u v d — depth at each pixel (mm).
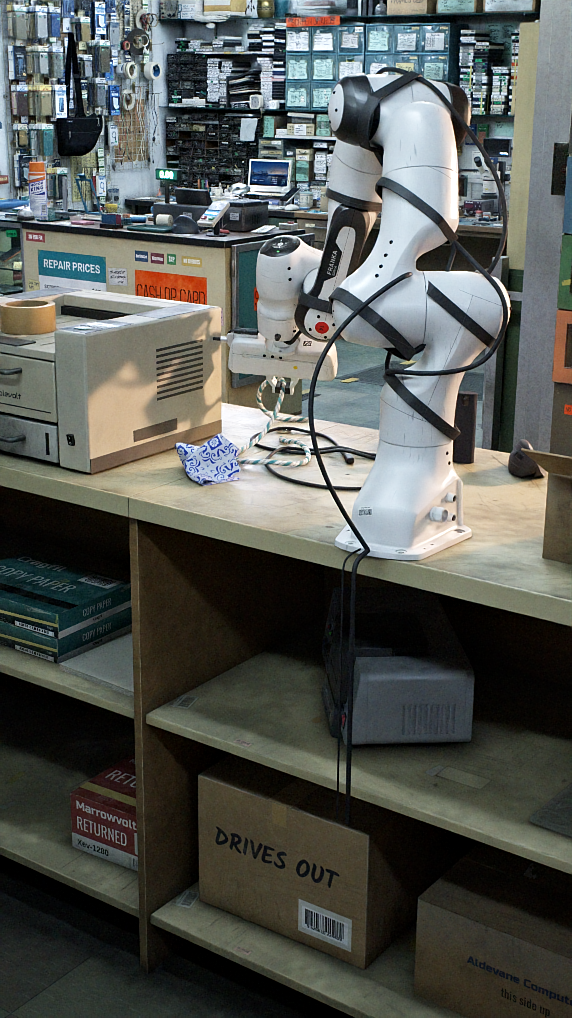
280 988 2511
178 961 2584
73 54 8624
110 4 8838
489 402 5165
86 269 6201
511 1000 2192
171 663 2432
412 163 1973
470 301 1963
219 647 2543
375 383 7408
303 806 2378
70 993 2493
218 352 2596
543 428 4946
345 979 2344
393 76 2076
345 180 2229
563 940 2146
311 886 2390
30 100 8479
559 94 4643
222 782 2457
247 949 2422
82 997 2483
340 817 2344
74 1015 2435
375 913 2361
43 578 2749
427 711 2235
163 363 2472
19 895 2787
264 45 8961
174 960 2587
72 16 8561
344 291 1973
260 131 9123
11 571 2786
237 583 2552
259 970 2383
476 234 7935
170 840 2528
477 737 2324
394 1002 2288
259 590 2615
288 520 2143
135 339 2399
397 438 2027
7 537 3300
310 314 2330
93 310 2666
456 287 1967
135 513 2253
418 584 1958
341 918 2368
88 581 2735
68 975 2542
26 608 2613
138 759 2421
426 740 2252
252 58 9279
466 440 2453
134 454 2451
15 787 2961
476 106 8167
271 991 2502
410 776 2193
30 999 2476
